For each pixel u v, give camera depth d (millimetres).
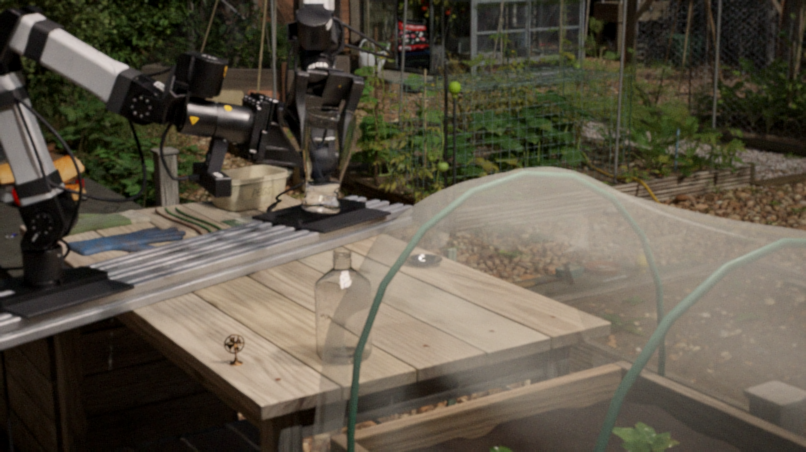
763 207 5937
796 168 6807
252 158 1778
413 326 1804
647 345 1069
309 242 2196
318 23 1925
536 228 5529
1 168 3356
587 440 1566
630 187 5924
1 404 3126
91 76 1740
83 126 6691
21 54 1738
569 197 5715
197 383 2845
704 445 1542
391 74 10761
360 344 1393
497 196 5795
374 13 13640
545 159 6125
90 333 2672
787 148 7257
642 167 6477
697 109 8591
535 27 11481
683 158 6101
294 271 2104
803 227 5472
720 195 6183
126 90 1732
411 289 1993
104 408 2727
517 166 6105
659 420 1624
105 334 2692
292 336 1763
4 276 2733
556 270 4350
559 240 5327
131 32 9805
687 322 3900
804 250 5085
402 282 2034
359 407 1662
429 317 1847
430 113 6298
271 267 2131
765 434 1500
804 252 5085
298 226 2242
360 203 2378
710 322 3881
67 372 2476
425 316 1852
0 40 1717
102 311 1844
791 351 3644
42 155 1791
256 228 2259
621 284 4227
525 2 11766
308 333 1776
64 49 1735
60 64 1741
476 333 1771
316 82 1938
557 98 6289
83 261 2180
